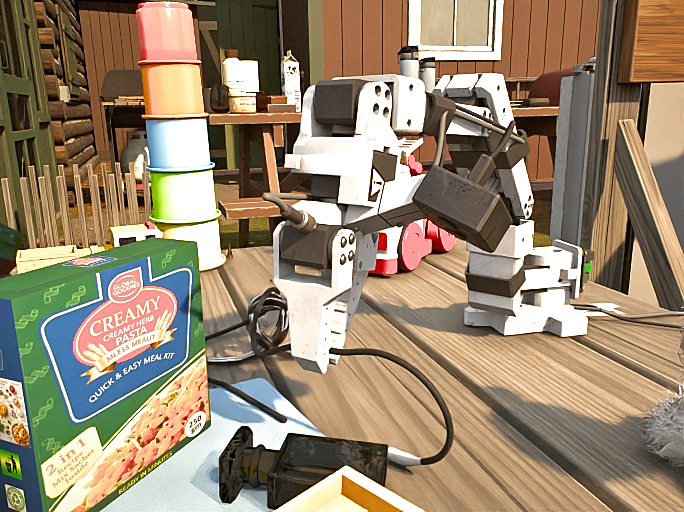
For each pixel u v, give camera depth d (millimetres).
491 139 479
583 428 415
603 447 392
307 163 357
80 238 3749
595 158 1281
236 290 752
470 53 5730
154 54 762
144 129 9605
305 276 358
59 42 6559
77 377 306
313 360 353
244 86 2813
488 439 404
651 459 379
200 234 823
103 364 321
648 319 621
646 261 1180
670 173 1800
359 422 428
